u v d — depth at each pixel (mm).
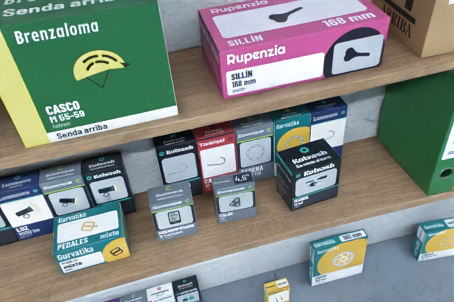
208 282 1450
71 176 972
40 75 648
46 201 996
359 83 790
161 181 1133
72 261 949
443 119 937
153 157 1079
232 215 1025
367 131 1214
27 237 1044
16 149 713
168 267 966
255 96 775
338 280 1451
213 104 767
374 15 766
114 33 639
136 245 1008
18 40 612
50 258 1002
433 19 778
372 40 776
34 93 662
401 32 868
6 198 963
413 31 830
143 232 1034
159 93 717
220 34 762
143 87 703
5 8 638
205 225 1035
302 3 827
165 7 865
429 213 1526
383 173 1119
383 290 1417
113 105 708
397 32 881
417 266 1473
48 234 1054
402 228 1542
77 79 666
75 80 666
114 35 641
